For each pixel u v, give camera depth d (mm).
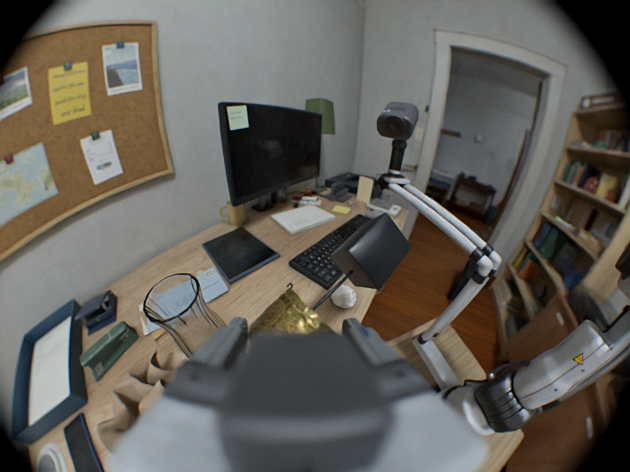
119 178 324
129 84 223
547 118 381
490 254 193
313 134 655
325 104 703
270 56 513
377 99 1193
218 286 403
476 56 533
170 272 442
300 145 622
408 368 55
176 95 354
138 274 422
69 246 247
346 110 1182
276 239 595
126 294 354
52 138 123
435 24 523
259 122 436
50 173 149
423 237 2077
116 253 387
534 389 70
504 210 1016
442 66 718
